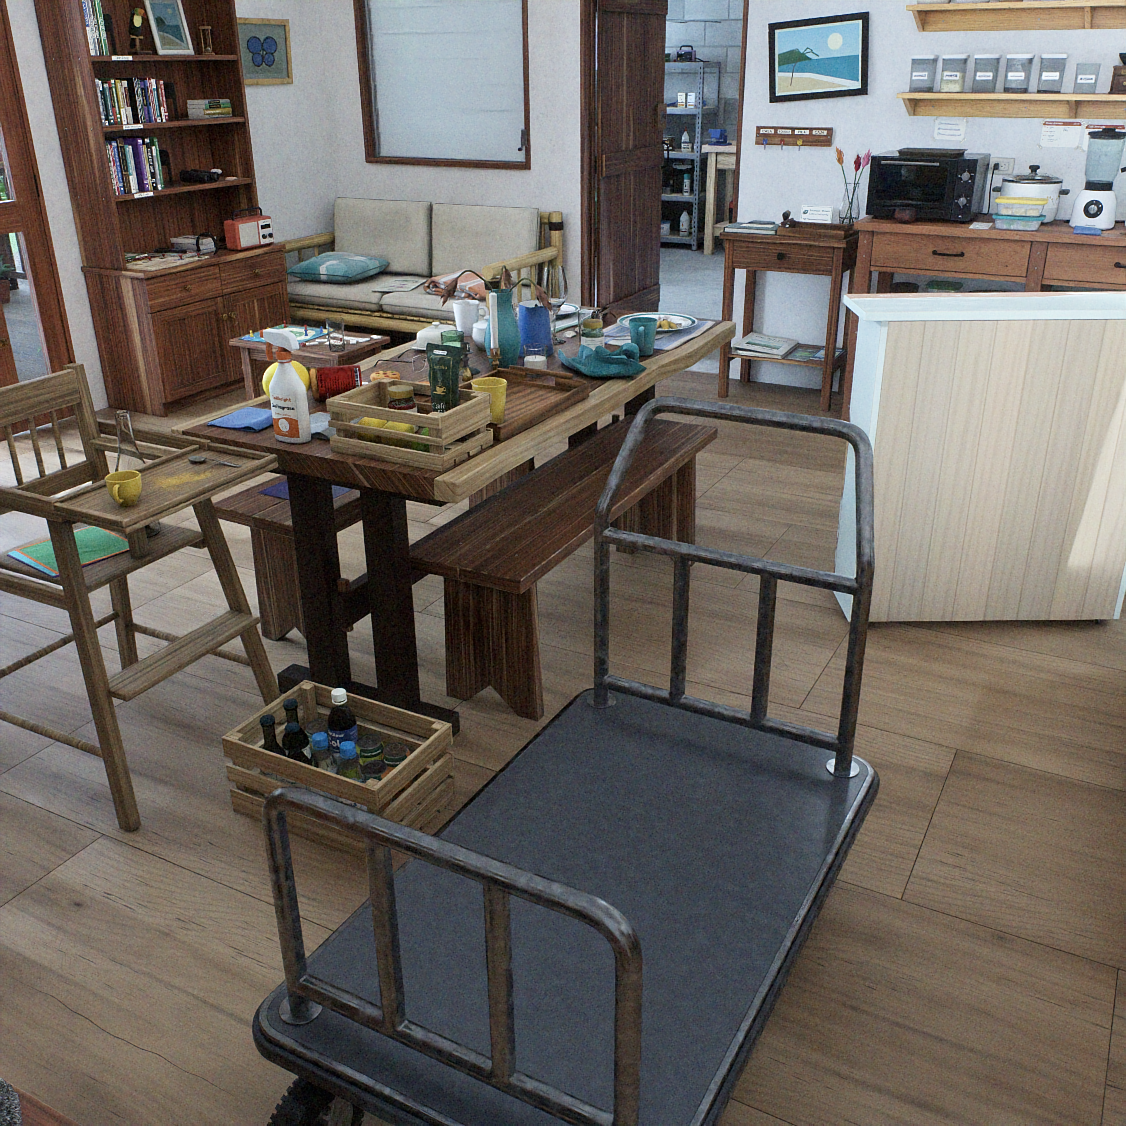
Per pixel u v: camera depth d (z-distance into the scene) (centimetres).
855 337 495.0
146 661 248.6
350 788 228.8
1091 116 463.3
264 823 146.7
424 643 323.2
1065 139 472.8
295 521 271.7
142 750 274.1
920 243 467.2
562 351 332.1
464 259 605.2
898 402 299.4
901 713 287.1
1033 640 322.2
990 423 302.0
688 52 922.5
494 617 278.3
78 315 520.2
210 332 541.8
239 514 297.2
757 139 531.4
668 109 930.3
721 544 386.9
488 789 210.1
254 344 476.7
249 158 559.5
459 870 131.0
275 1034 157.9
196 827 246.6
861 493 196.6
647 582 359.5
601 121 580.9
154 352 514.7
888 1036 192.9
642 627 331.2
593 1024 159.1
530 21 564.8
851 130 511.8
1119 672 305.3
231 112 550.6
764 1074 185.9
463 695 293.5
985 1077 185.0
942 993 201.6
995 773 263.0
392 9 605.5
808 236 500.7
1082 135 469.4
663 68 634.3
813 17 501.7
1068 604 325.1
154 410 529.4
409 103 621.2
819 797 207.1
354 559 377.5
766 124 528.7
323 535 270.3
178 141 550.2
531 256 570.9
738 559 208.1
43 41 476.1
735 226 519.4
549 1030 158.2
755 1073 186.0
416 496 237.2
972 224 464.7
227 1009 199.4
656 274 680.1
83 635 232.5
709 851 193.3
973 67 479.1
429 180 627.0
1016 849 237.8
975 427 302.4
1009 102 475.5
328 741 259.0
